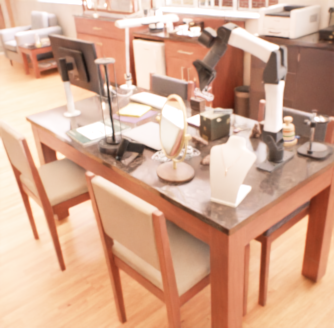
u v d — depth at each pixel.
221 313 1.567
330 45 2.883
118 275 1.801
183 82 2.532
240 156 1.402
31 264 2.360
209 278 1.603
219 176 1.430
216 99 3.977
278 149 1.654
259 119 2.151
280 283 2.099
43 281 2.229
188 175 1.620
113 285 1.815
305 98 3.204
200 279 1.553
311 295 2.015
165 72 4.345
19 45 6.118
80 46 2.154
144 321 1.941
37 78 6.033
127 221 1.435
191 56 3.933
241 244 1.432
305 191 1.638
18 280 2.249
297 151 1.751
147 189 1.625
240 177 1.393
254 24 3.833
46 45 5.973
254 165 1.690
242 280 1.524
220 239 1.399
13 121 4.502
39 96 5.266
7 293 2.166
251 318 1.915
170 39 4.056
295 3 3.447
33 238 2.580
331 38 2.953
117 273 1.793
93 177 1.531
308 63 3.076
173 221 1.595
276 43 3.224
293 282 2.100
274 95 1.557
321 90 3.074
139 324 1.927
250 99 3.632
